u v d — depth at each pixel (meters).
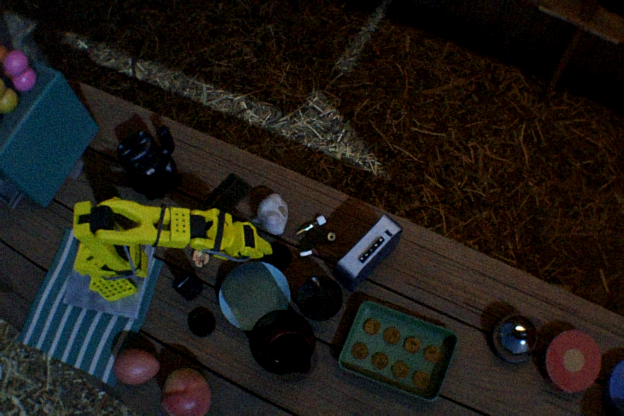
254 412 0.831
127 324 0.899
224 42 2.282
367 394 0.833
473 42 2.213
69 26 2.406
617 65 1.972
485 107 2.078
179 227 0.745
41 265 0.953
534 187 1.929
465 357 0.846
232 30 2.308
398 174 1.981
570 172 1.945
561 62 1.804
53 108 0.905
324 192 0.978
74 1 2.478
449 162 1.987
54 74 0.880
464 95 2.105
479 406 0.812
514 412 0.802
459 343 0.856
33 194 0.945
